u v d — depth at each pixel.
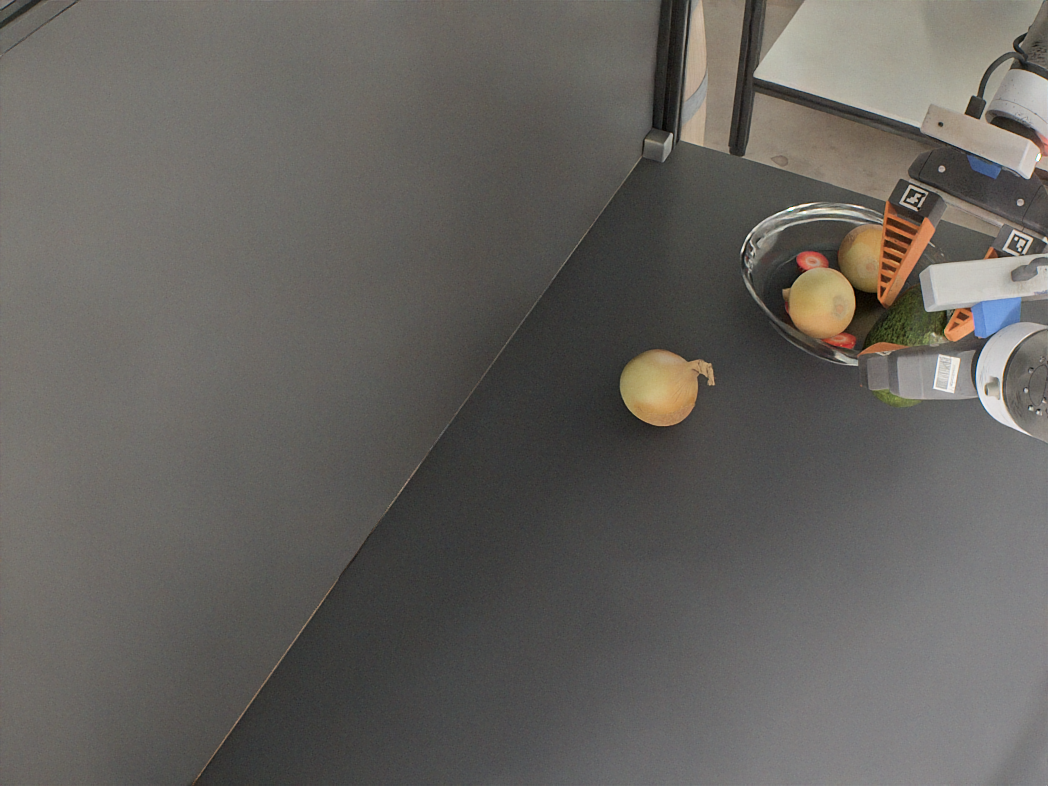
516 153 1.091
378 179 0.865
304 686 0.954
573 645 0.985
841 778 0.894
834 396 1.184
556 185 1.218
